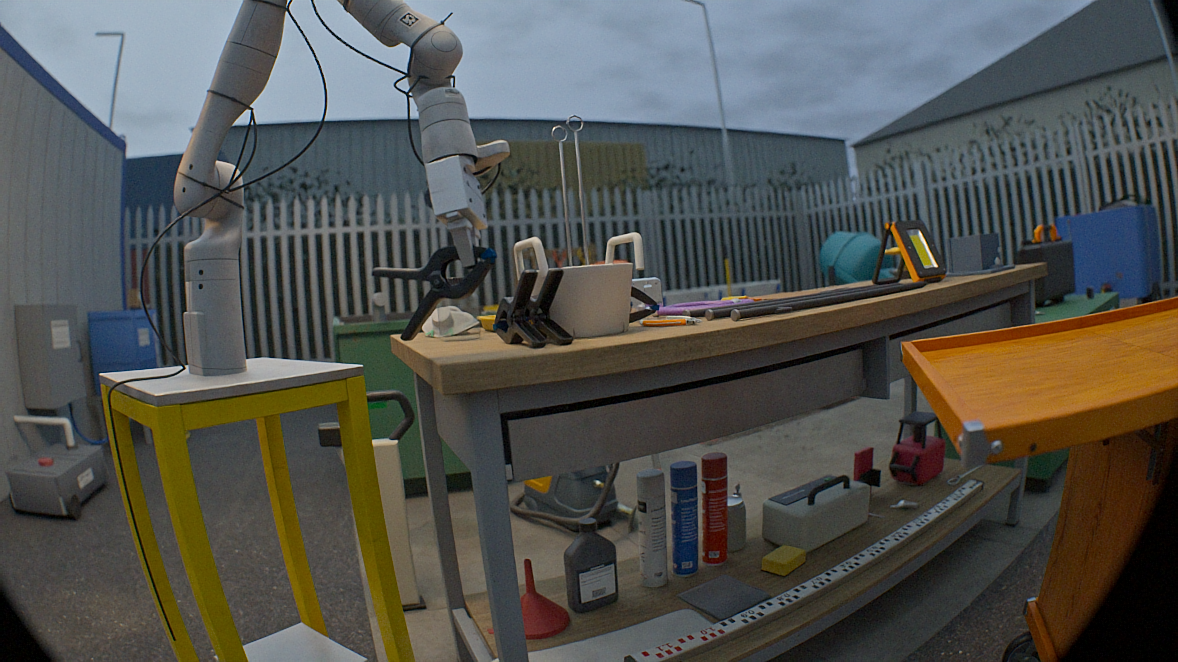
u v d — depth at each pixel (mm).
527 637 1041
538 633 1042
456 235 756
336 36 750
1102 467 565
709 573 1265
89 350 3363
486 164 847
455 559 1230
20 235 2377
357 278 6187
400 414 2561
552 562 1856
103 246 3848
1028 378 544
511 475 837
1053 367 554
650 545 1245
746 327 875
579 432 881
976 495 1282
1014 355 683
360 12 799
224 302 782
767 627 963
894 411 3100
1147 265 2347
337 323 2656
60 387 2428
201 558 569
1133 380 385
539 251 923
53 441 2491
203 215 790
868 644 1030
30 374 2247
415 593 1532
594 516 1935
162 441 566
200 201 764
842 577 1057
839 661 1000
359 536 841
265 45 771
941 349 864
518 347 855
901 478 1547
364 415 861
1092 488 588
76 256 3273
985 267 1333
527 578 1114
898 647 970
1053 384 486
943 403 509
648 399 928
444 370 711
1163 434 378
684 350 832
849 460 2449
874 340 1114
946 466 1575
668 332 888
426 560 1894
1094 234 2742
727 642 939
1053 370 541
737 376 1530
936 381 578
